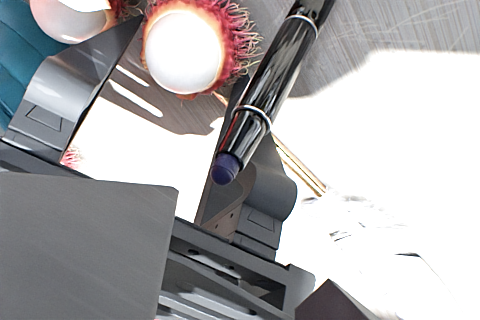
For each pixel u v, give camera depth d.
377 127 0.220
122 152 0.354
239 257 0.179
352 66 0.199
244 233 0.181
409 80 0.191
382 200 0.262
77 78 0.165
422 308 0.331
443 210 0.245
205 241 0.175
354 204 0.270
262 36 0.208
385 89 0.201
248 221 0.184
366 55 0.191
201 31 0.190
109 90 0.296
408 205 0.255
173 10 0.194
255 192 0.182
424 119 0.204
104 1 0.205
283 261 0.379
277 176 0.187
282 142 0.261
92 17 0.206
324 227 0.311
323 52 0.200
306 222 0.310
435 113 0.198
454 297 0.307
